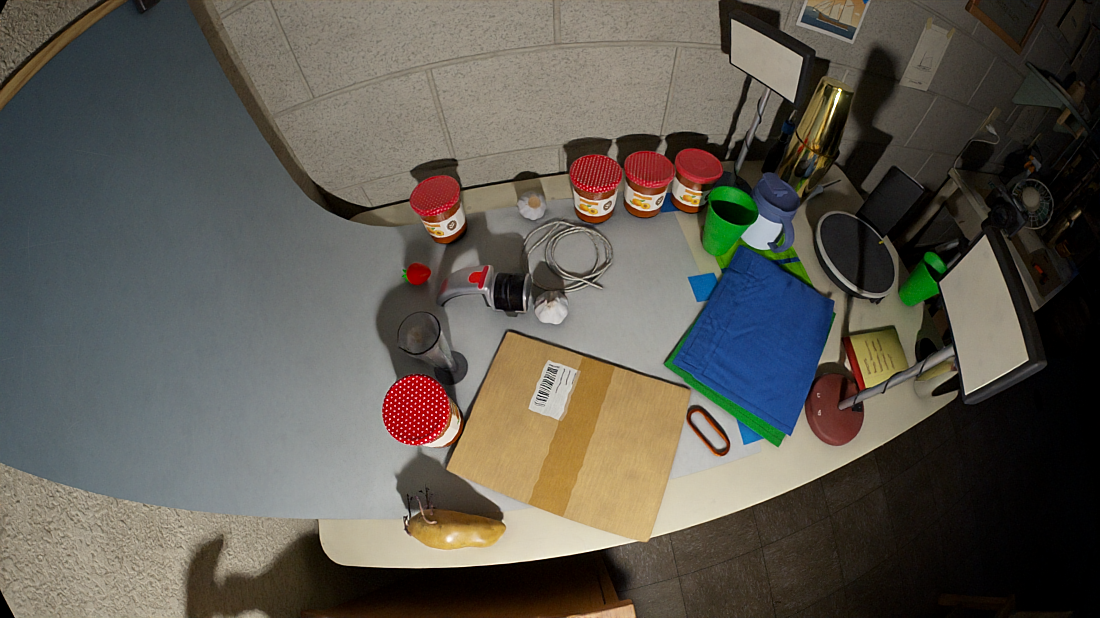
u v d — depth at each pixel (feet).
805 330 1.733
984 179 2.708
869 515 3.193
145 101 0.545
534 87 1.765
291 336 1.392
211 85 0.863
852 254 1.858
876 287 1.746
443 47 1.447
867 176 2.807
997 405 3.635
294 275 1.498
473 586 1.706
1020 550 2.252
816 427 1.475
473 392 1.621
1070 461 2.658
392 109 1.667
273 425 1.154
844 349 1.710
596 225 2.088
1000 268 0.583
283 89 1.327
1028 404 3.524
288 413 1.246
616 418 1.556
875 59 1.665
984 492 2.983
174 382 0.714
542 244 2.021
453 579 1.902
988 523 2.714
